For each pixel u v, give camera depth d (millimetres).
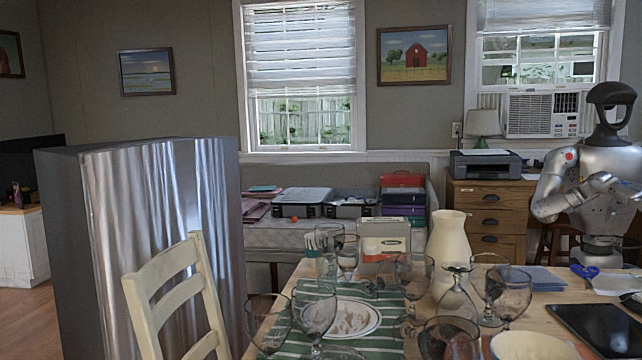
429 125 3409
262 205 3153
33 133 3774
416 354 958
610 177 1273
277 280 2835
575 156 1416
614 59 3092
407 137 3455
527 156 3315
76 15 3759
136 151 1306
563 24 3138
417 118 3415
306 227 2743
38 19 3823
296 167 3555
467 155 2890
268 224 2805
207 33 3587
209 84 3662
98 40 3765
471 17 3204
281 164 3576
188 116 3745
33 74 3772
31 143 3485
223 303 1593
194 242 1329
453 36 3263
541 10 3138
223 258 1575
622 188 1228
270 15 3486
